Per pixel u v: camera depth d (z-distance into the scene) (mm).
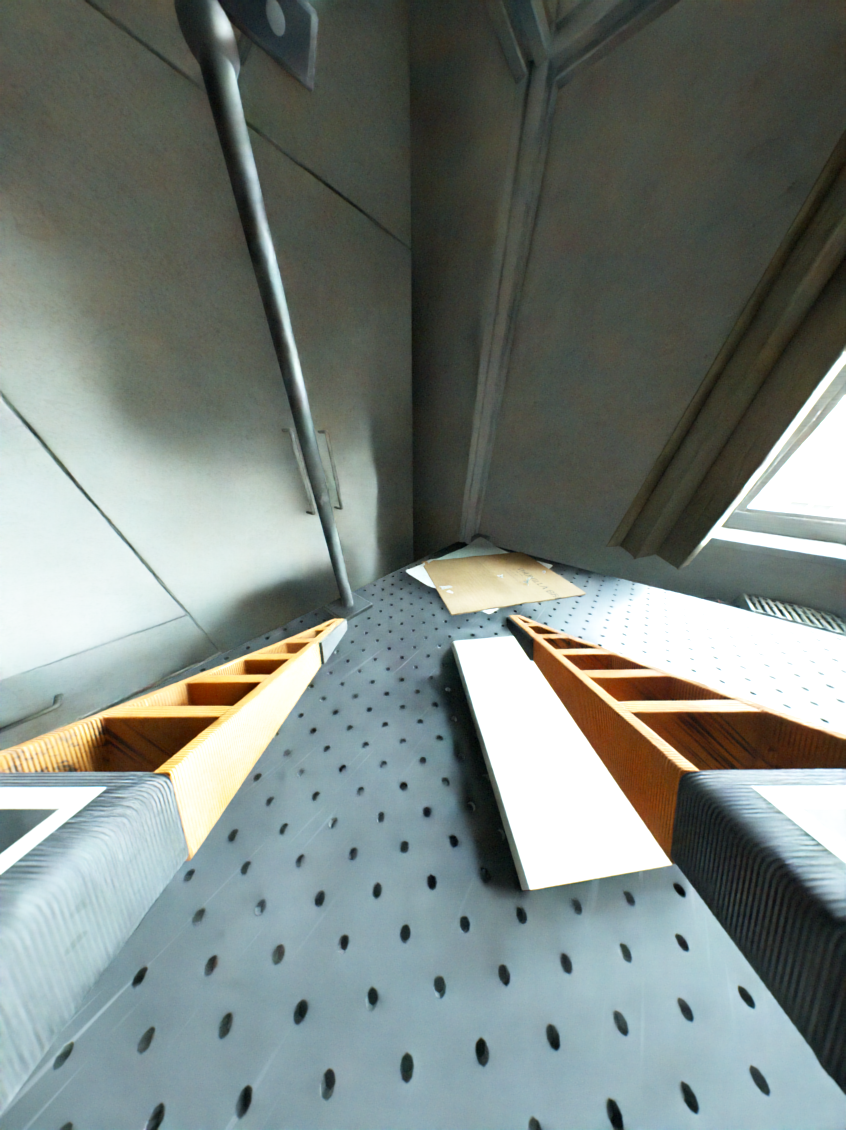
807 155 364
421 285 762
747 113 376
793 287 349
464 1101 109
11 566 379
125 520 445
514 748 219
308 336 526
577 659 61
